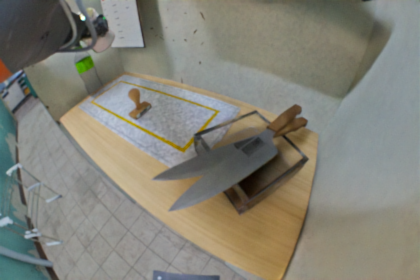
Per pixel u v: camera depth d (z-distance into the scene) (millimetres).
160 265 839
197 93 444
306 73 263
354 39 147
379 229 63
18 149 1519
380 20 70
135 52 481
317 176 266
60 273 648
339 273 79
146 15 338
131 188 265
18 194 905
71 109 448
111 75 554
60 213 993
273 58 283
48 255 714
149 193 260
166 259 867
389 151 82
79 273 703
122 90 478
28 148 1517
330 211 162
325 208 180
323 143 301
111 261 819
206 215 236
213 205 246
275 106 368
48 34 74
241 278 779
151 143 324
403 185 52
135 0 250
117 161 302
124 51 504
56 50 115
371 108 130
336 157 211
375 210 79
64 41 127
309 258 146
